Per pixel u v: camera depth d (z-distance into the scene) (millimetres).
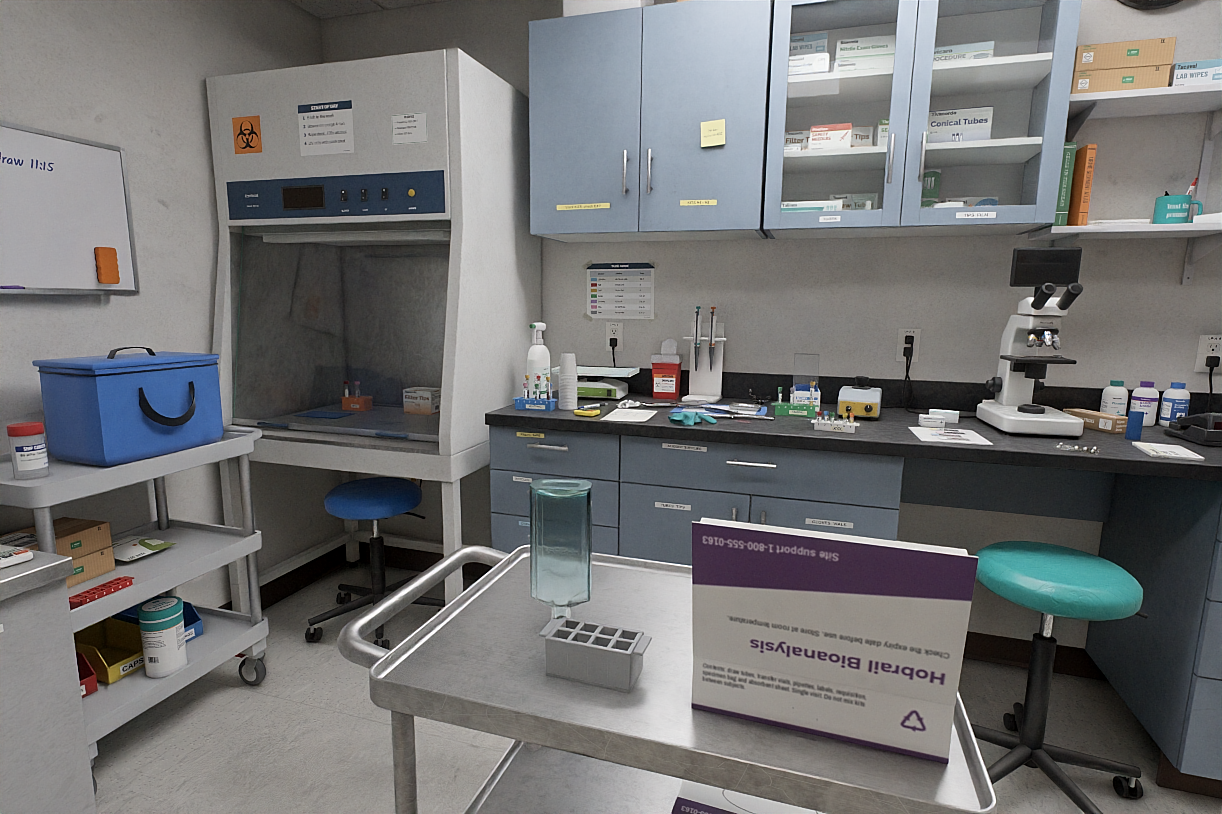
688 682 702
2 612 1242
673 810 785
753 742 608
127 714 1690
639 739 590
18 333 1802
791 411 2092
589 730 605
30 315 1827
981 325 2191
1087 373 2119
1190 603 1649
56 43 1848
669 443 1932
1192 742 1633
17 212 1776
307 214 2206
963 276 2185
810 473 1819
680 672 721
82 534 1756
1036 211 1824
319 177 2169
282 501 2739
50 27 1832
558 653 702
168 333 2215
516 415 2049
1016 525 2253
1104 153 2016
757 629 611
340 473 3067
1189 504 1681
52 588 1322
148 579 1725
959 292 2196
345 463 2190
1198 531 1635
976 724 1990
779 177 2017
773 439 1812
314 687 2138
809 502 1833
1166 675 1736
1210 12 1890
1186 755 1642
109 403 1695
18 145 1769
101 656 1806
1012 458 1636
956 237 2174
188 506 2326
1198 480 1648
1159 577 1800
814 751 597
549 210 2262
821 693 610
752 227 2064
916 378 2278
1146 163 1988
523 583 942
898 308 2261
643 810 944
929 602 547
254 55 2475
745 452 1867
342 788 1701
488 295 2223
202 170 2299
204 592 2410
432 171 2039
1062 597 1486
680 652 762
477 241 2130
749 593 601
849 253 2282
